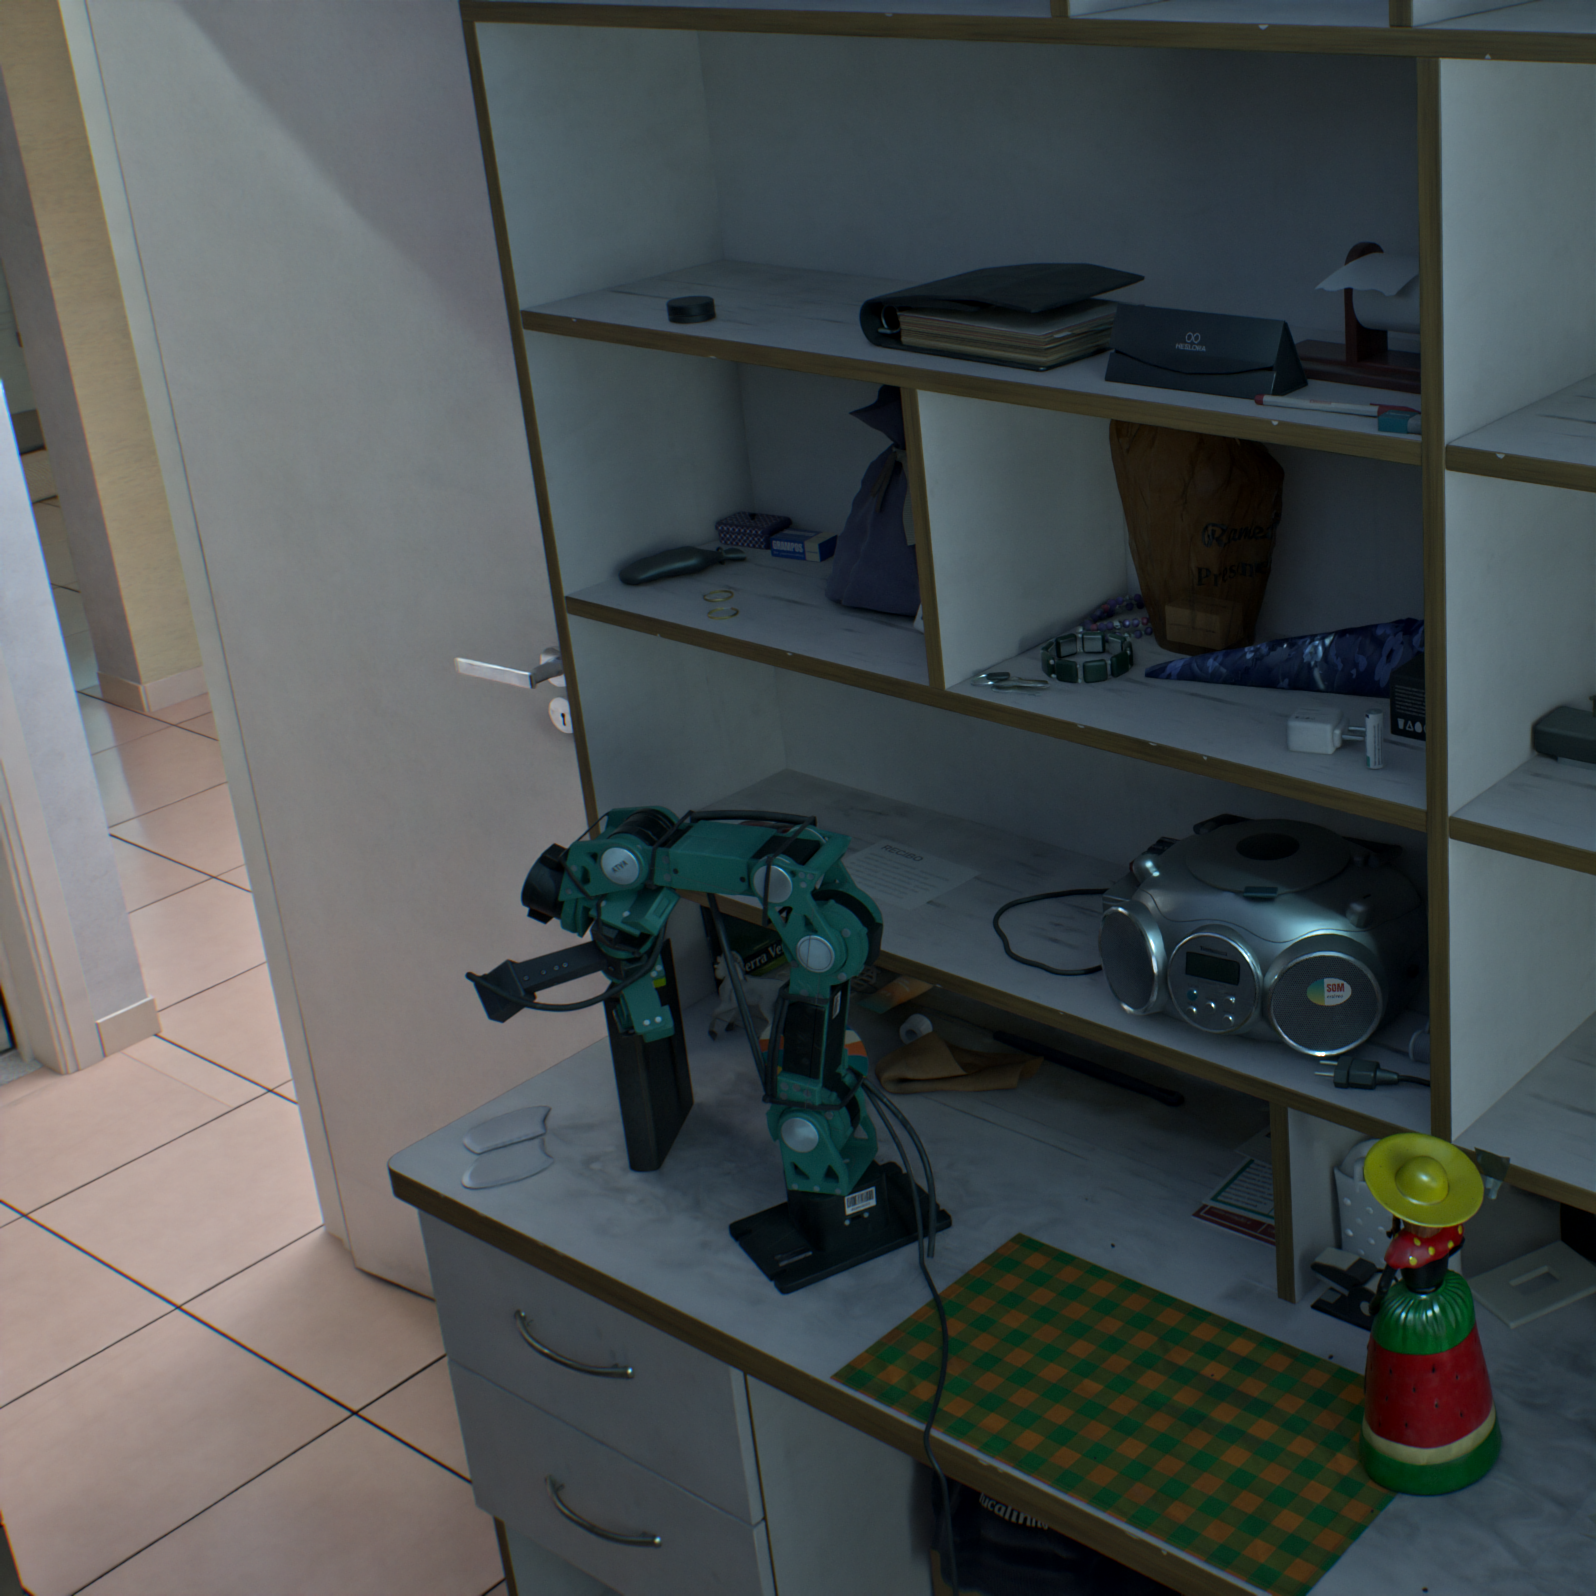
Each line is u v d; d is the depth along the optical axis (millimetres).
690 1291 2172
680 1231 2263
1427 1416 1852
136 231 2907
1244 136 2069
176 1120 3896
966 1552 2327
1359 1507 1862
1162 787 2385
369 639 2939
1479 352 1736
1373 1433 1879
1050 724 2058
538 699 2806
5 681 3831
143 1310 3405
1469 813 1830
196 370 2938
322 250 2736
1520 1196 2256
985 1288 2154
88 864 4020
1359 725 2006
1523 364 1795
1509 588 1842
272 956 3389
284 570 2983
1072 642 2188
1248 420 1819
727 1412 2189
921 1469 2429
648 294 2359
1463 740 1825
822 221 2415
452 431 2724
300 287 2779
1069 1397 2004
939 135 2282
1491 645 1835
